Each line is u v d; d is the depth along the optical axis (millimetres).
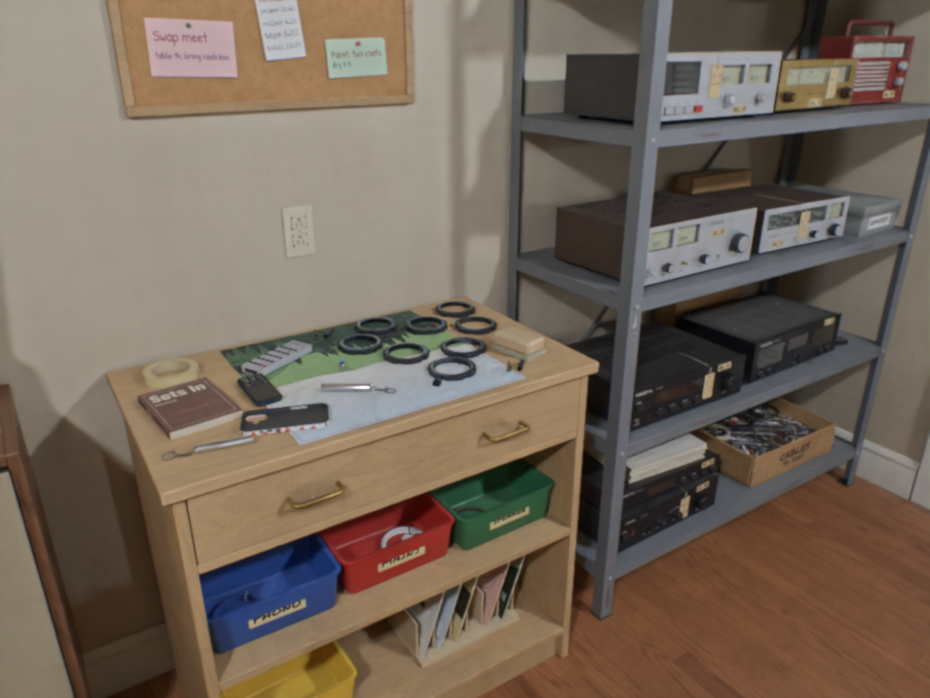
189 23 1341
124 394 1374
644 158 1465
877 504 2415
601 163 2036
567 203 2016
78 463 1516
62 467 1501
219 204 1500
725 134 1577
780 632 1893
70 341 1430
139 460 1405
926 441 2359
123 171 1382
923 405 2343
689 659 1811
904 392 2386
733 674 1768
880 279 2373
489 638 1748
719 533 2276
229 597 1454
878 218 2114
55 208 1340
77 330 1430
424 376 1438
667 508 2008
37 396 1430
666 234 1653
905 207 2260
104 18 1285
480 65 1725
